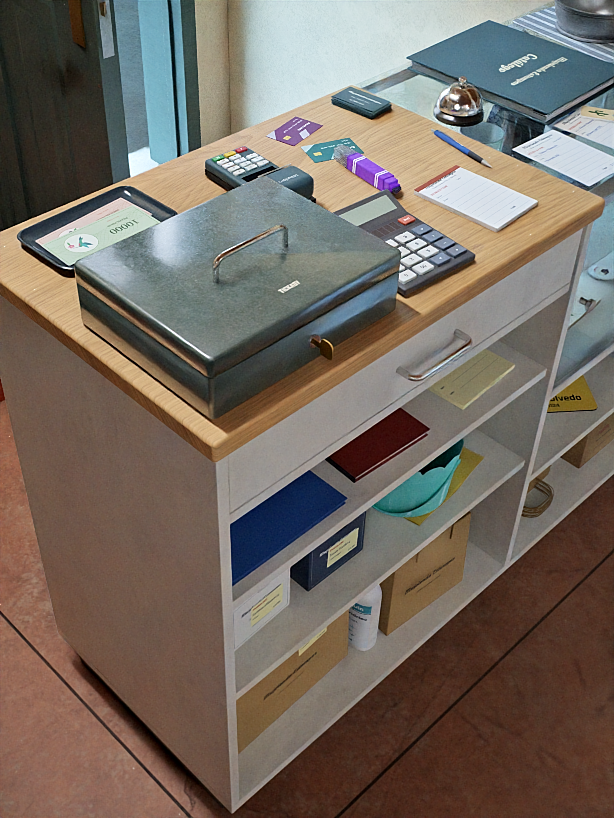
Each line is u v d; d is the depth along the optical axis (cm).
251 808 180.8
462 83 168.4
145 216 145.0
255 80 321.1
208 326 112.9
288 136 164.8
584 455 229.3
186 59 312.6
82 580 171.1
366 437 159.9
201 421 114.9
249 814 180.0
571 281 163.2
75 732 190.7
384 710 196.0
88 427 138.3
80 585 173.1
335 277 120.5
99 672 189.2
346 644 190.5
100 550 157.7
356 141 164.4
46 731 190.7
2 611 210.4
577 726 194.6
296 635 160.1
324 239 126.4
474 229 146.1
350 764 187.6
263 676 155.9
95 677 199.5
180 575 139.2
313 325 119.1
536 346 175.2
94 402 132.9
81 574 170.0
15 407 155.4
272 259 122.9
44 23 200.0
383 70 280.9
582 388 216.1
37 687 197.5
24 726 191.3
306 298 117.3
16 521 228.4
